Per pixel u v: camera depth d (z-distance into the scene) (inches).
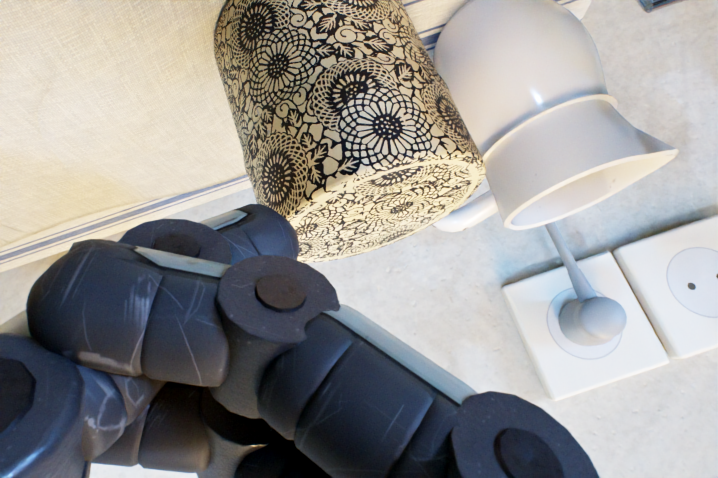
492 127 6.49
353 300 13.08
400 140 4.39
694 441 10.98
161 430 2.43
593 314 10.44
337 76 4.62
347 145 4.40
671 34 14.73
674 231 12.13
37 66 5.56
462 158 4.76
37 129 6.65
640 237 12.72
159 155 8.16
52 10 4.97
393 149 4.35
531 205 7.68
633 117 13.93
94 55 5.73
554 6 6.39
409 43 5.20
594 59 6.30
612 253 12.66
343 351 1.97
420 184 5.07
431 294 12.88
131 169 8.28
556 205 7.65
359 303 13.03
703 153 13.30
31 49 5.32
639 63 14.52
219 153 8.67
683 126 13.65
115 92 6.41
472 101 6.59
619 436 11.19
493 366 12.06
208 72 6.61
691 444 10.97
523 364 11.99
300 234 5.28
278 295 2.13
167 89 6.67
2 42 5.15
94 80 6.10
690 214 12.76
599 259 12.11
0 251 9.59
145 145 7.77
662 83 14.20
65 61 5.64
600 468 11.02
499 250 13.06
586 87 6.08
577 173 5.66
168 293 1.99
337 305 2.21
